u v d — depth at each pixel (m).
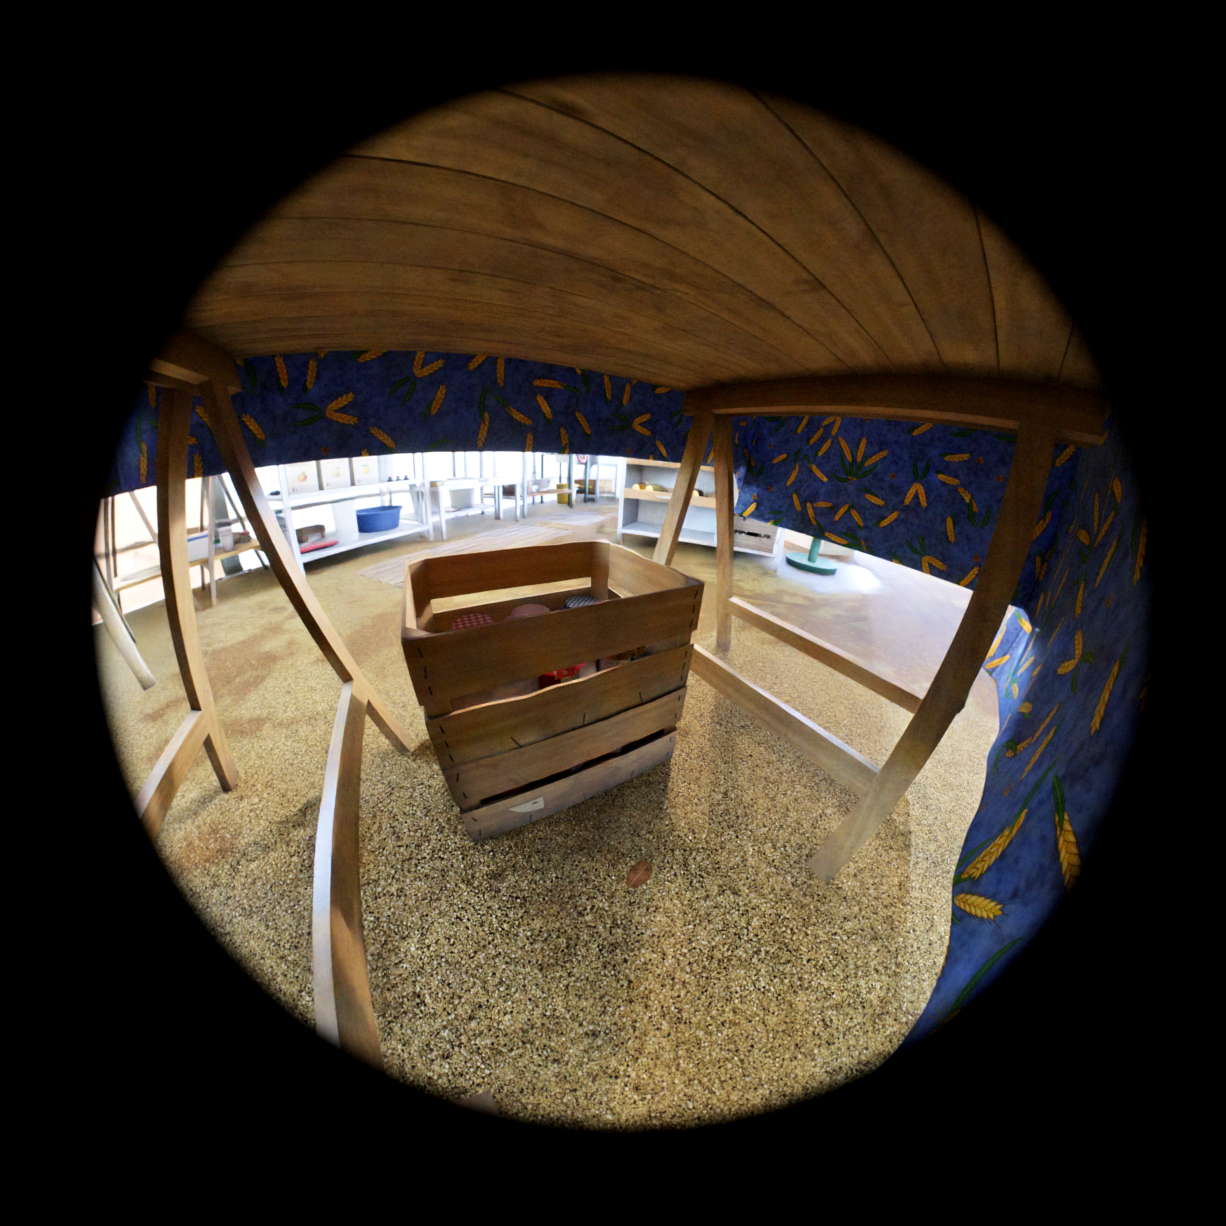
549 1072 0.171
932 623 1.370
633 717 0.507
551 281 0.263
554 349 0.478
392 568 1.585
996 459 0.428
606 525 2.949
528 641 0.354
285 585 0.361
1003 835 0.144
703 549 2.347
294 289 0.182
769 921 0.336
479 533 2.402
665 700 0.536
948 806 0.465
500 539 2.247
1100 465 0.203
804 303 0.252
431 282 0.238
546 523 2.887
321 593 1.207
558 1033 0.210
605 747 0.499
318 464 1.336
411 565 0.486
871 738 0.671
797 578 1.874
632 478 2.239
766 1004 0.237
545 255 0.216
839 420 0.698
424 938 0.282
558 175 0.124
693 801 0.536
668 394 0.724
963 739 0.633
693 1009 0.240
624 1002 0.248
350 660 0.478
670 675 0.522
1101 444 0.201
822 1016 0.211
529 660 0.364
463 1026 0.199
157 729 0.394
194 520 1.068
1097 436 0.162
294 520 1.667
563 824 0.480
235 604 1.015
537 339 0.430
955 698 0.296
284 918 0.236
